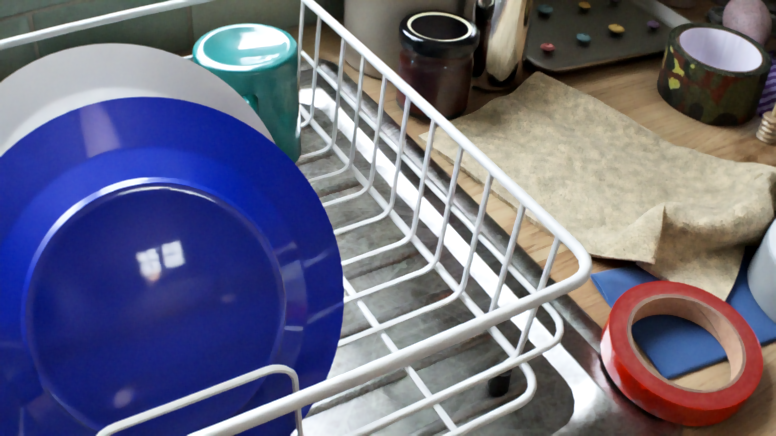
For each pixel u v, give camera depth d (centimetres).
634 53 77.6
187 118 35.3
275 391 37.4
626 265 55.1
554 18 86.2
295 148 57.5
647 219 53.8
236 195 35.4
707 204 56.9
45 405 31.9
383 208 55.2
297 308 37.4
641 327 50.2
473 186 61.1
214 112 36.0
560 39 82.1
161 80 39.1
